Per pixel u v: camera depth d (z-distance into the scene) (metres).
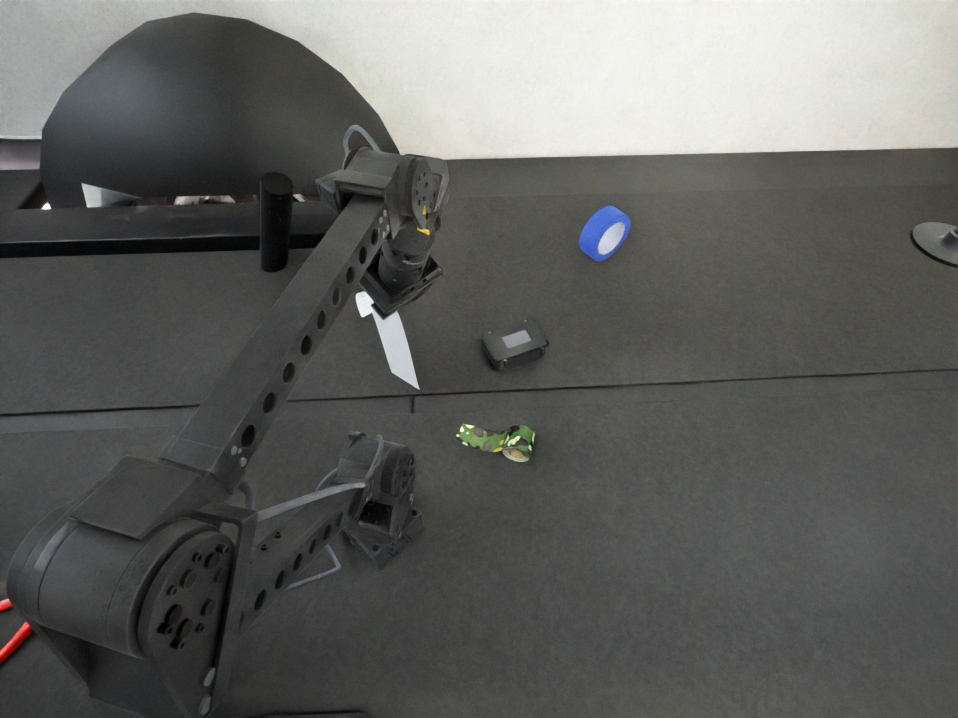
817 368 0.963
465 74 1.395
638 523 0.768
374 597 0.697
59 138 1.142
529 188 1.352
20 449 0.834
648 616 0.687
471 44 1.338
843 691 0.635
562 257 1.161
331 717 0.598
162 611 0.239
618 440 0.859
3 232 1.127
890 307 1.070
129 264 1.127
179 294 1.069
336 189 0.460
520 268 1.135
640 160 1.449
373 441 0.649
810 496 0.799
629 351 0.984
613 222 1.072
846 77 1.464
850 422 0.887
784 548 0.747
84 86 1.061
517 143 1.545
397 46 1.326
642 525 0.766
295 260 1.143
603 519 0.771
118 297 1.061
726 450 0.849
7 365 0.944
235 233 1.135
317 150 1.203
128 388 0.914
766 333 1.019
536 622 0.680
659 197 1.319
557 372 0.950
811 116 1.533
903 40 1.395
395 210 0.481
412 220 0.536
